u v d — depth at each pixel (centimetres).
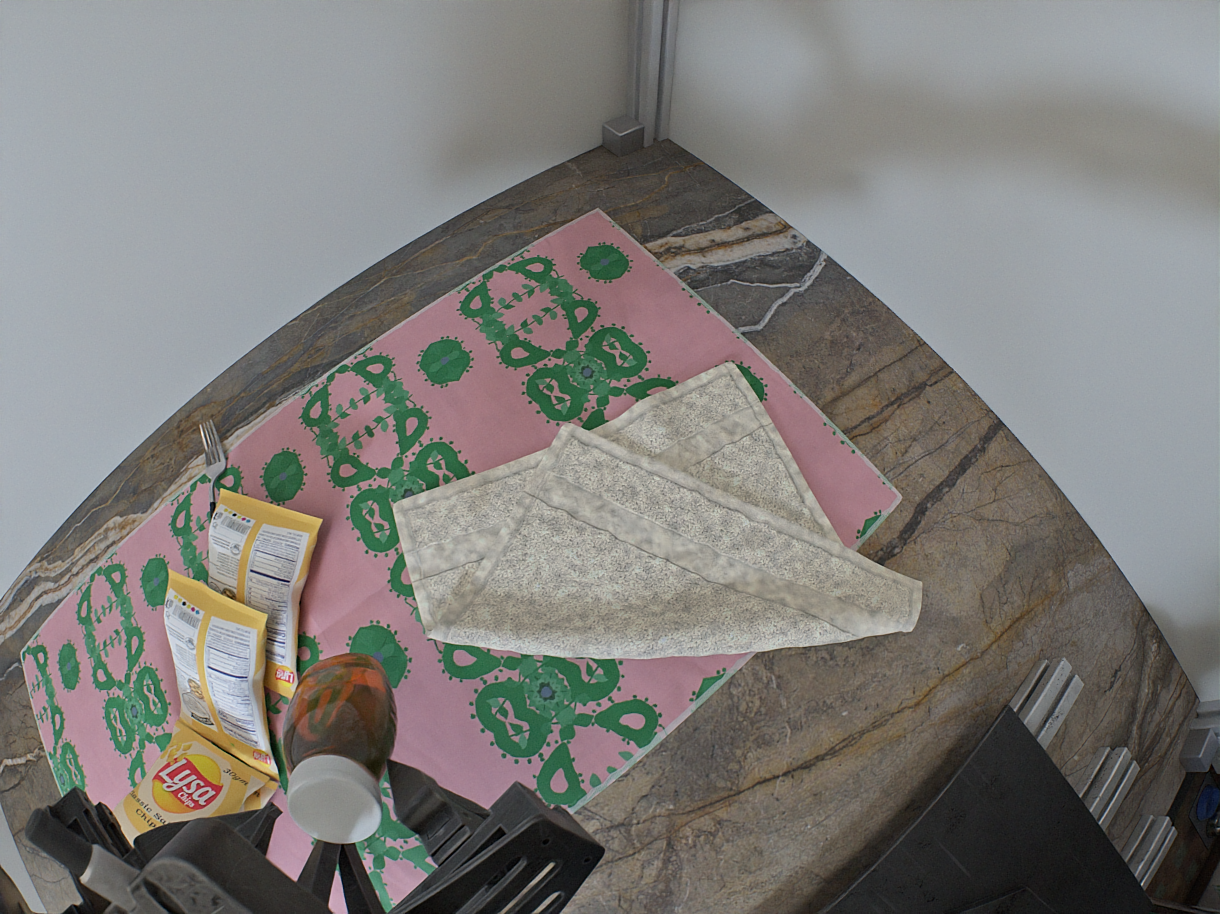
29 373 26.9
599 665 36.5
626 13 45.9
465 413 44.8
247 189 35.1
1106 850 23.0
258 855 7.6
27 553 34.9
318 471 42.2
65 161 20.1
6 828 19.4
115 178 24.7
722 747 34.0
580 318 49.1
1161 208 21.1
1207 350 22.4
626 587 38.1
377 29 32.2
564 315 49.2
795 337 48.8
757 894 28.8
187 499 40.5
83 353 31.2
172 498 40.4
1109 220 25.4
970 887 24.0
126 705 31.3
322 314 49.6
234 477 41.7
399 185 46.9
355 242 48.4
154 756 29.7
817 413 45.4
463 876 11.6
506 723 34.4
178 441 43.1
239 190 34.6
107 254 28.1
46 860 20.1
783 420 45.0
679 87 53.9
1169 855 73.4
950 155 34.2
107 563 37.0
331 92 34.1
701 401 45.1
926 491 42.4
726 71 47.0
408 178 47.0
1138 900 19.4
